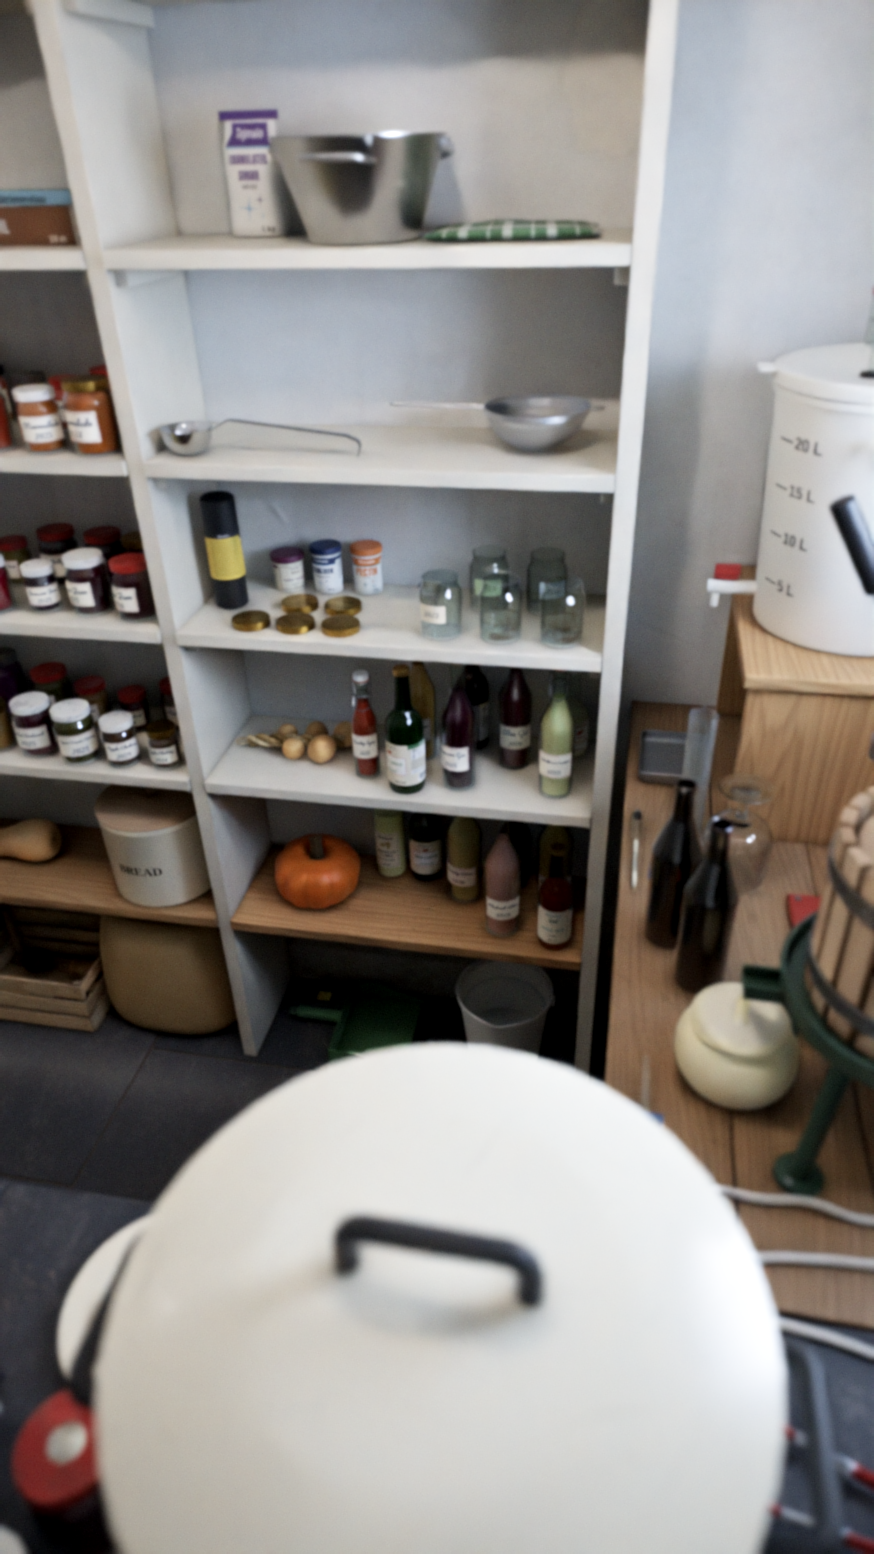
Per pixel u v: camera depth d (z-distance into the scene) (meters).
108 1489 0.468
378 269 1.616
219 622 1.776
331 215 1.362
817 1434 0.536
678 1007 1.253
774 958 1.323
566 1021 2.422
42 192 1.543
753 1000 1.046
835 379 1.287
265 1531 0.442
